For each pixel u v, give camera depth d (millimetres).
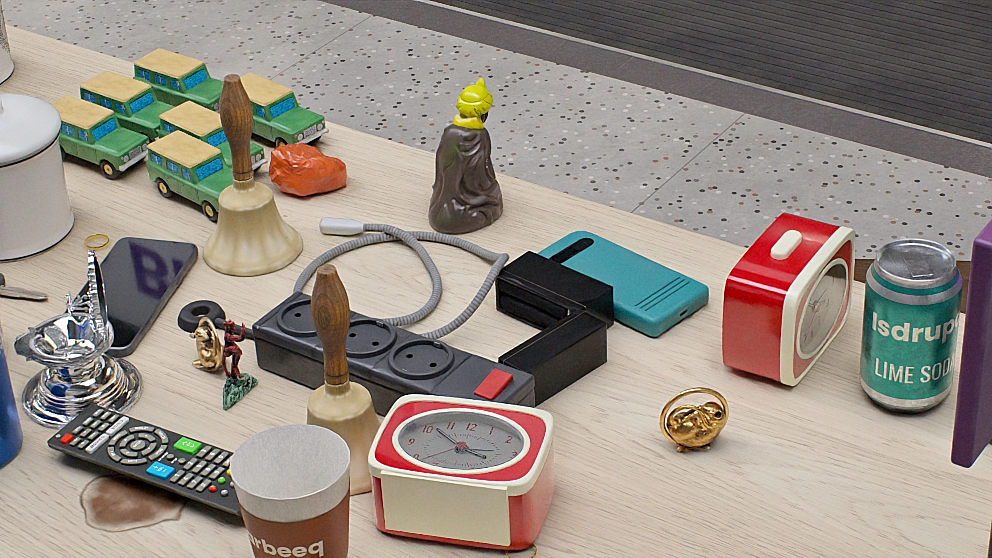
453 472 1264
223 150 1696
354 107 3837
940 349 1352
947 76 3829
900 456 1349
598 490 1333
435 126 3757
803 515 1301
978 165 3539
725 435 1377
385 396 1400
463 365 1394
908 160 3566
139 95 1764
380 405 1408
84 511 1340
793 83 3833
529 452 1279
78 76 1895
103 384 1429
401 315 1523
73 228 1656
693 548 1279
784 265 1399
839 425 1381
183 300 1555
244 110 1533
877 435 1369
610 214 1634
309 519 1205
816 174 3539
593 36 4049
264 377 1462
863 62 3894
